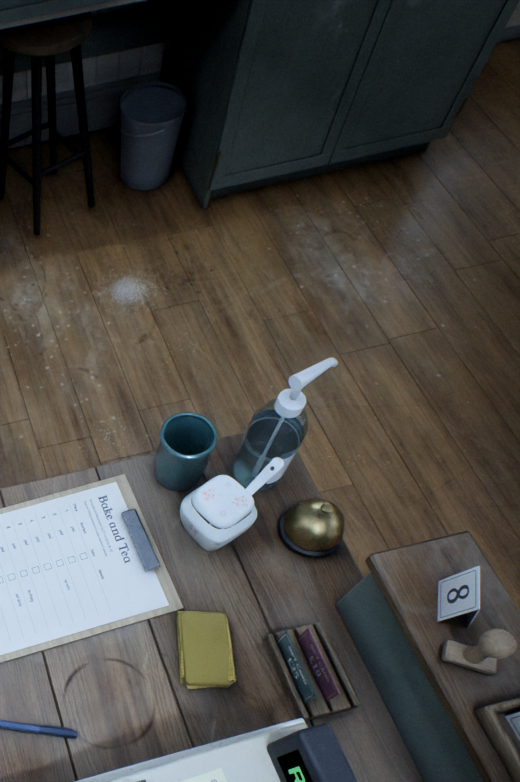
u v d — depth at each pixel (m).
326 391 2.145
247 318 2.298
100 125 2.772
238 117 2.242
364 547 1.900
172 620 0.868
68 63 2.550
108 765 0.793
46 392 2.206
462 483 1.973
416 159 2.597
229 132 2.275
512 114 2.677
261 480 0.846
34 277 2.440
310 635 0.791
